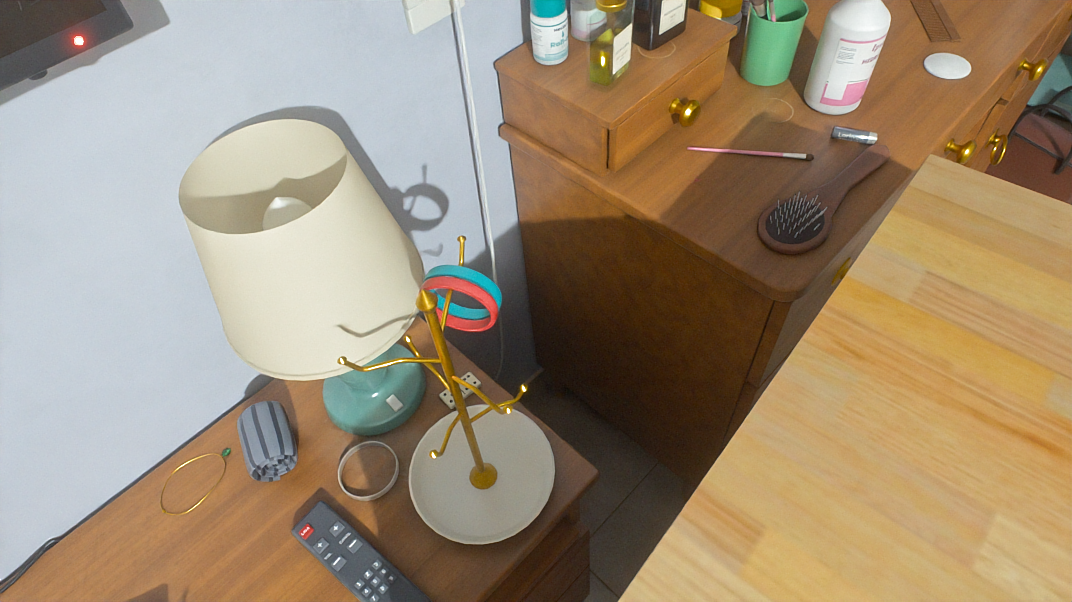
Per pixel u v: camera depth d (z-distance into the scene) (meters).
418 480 0.732
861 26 0.761
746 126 0.858
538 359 1.379
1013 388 0.428
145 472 0.794
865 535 0.381
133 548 0.726
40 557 0.729
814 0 1.022
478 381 0.810
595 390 1.260
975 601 0.356
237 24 0.588
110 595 0.698
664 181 0.808
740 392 0.901
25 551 0.730
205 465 0.780
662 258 0.840
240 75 0.615
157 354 0.715
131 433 0.747
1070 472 0.393
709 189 0.794
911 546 0.375
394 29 0.710
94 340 0.653
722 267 0.741
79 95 0.529
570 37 0.846
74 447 0.703
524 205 1.016
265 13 0.601
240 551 0.715
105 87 0.539
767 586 0.369
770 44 0.854
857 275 0.493
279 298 0.541
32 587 0.709
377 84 0.732
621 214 0.845
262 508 0.743
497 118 0.908
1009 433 0.410
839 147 0.820
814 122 0.852
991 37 0.930
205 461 0.784
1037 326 0.454
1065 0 0.969
